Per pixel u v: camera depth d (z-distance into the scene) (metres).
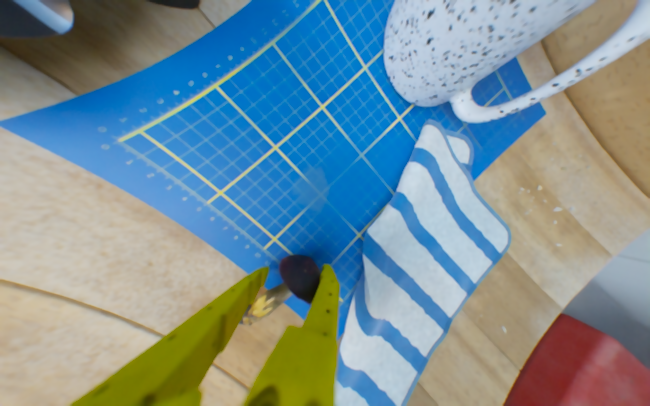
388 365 0.133
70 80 0.088
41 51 0.086
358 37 0.114
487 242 0.152
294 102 0.105
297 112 0.106
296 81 0.105
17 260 0.087
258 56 0.100
